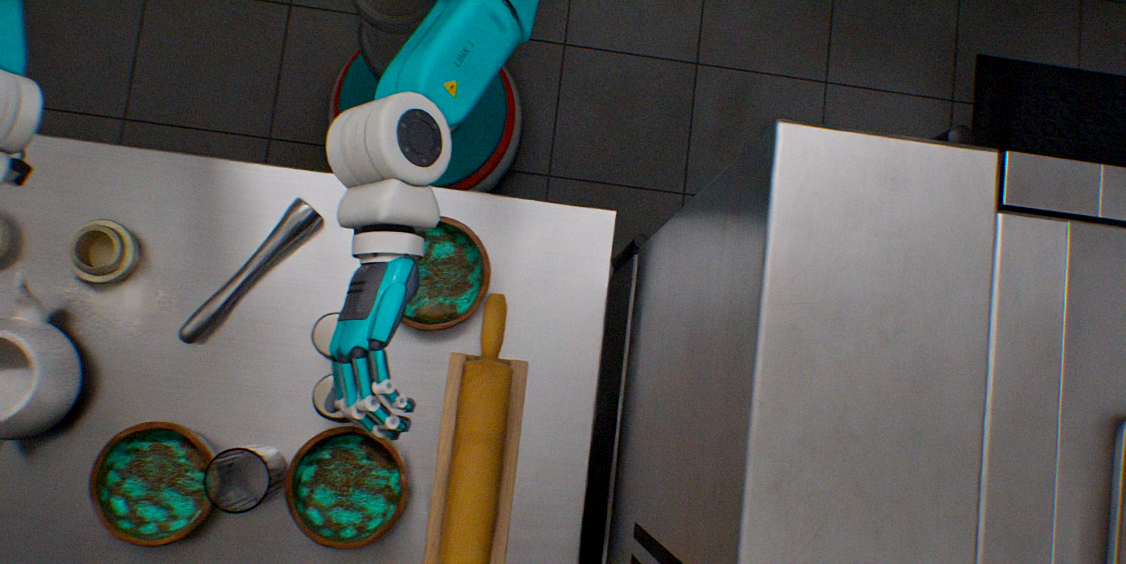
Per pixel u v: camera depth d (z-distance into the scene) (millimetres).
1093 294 587
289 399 1037
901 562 556
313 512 1018
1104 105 2148
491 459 993
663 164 2041
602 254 1089
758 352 563
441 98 586
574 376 1070
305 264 1055
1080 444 575
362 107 572
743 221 629
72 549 998
